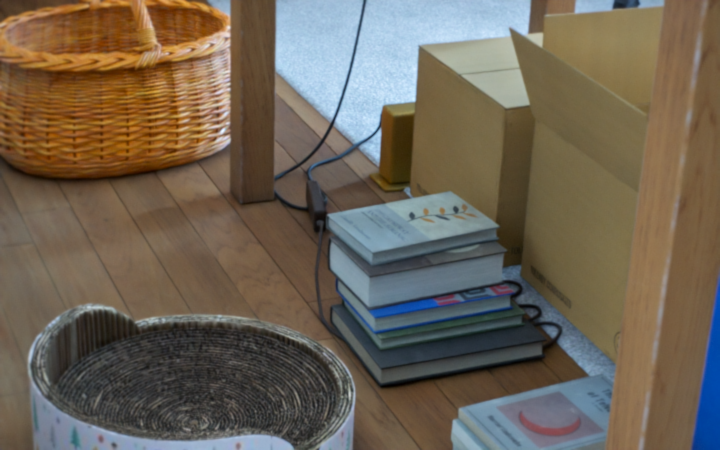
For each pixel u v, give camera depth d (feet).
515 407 5.921
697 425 5.972
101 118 8.067
